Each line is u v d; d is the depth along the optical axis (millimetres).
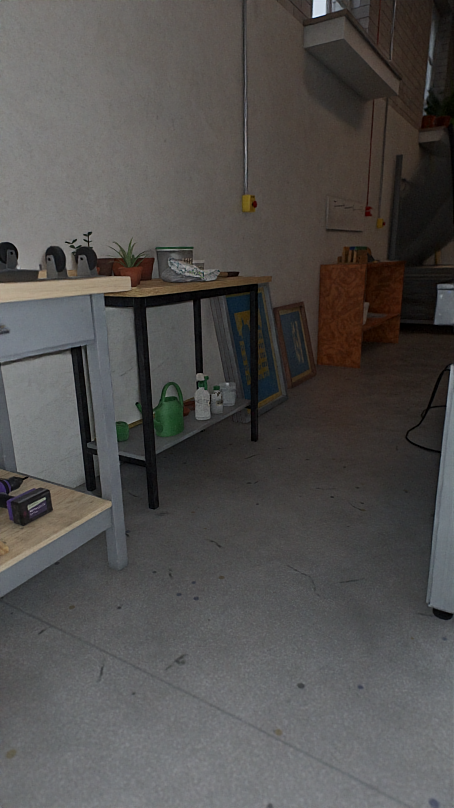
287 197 3586
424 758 1000
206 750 1021
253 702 1125
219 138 2780
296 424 2941
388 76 4280
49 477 2062
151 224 2393
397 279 5302
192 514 1939
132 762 1002
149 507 1990
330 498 2044
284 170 3492
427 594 1378
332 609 1410
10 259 1463
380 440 2665
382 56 4019
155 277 2467
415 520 1866
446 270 5834
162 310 2546
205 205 2748
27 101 1770
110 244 2184
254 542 1742
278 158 3395
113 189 2159
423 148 6915
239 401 2634
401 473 2263
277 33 3170
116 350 2299
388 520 1869
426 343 5444
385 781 958
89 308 1344
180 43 2410
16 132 1748
